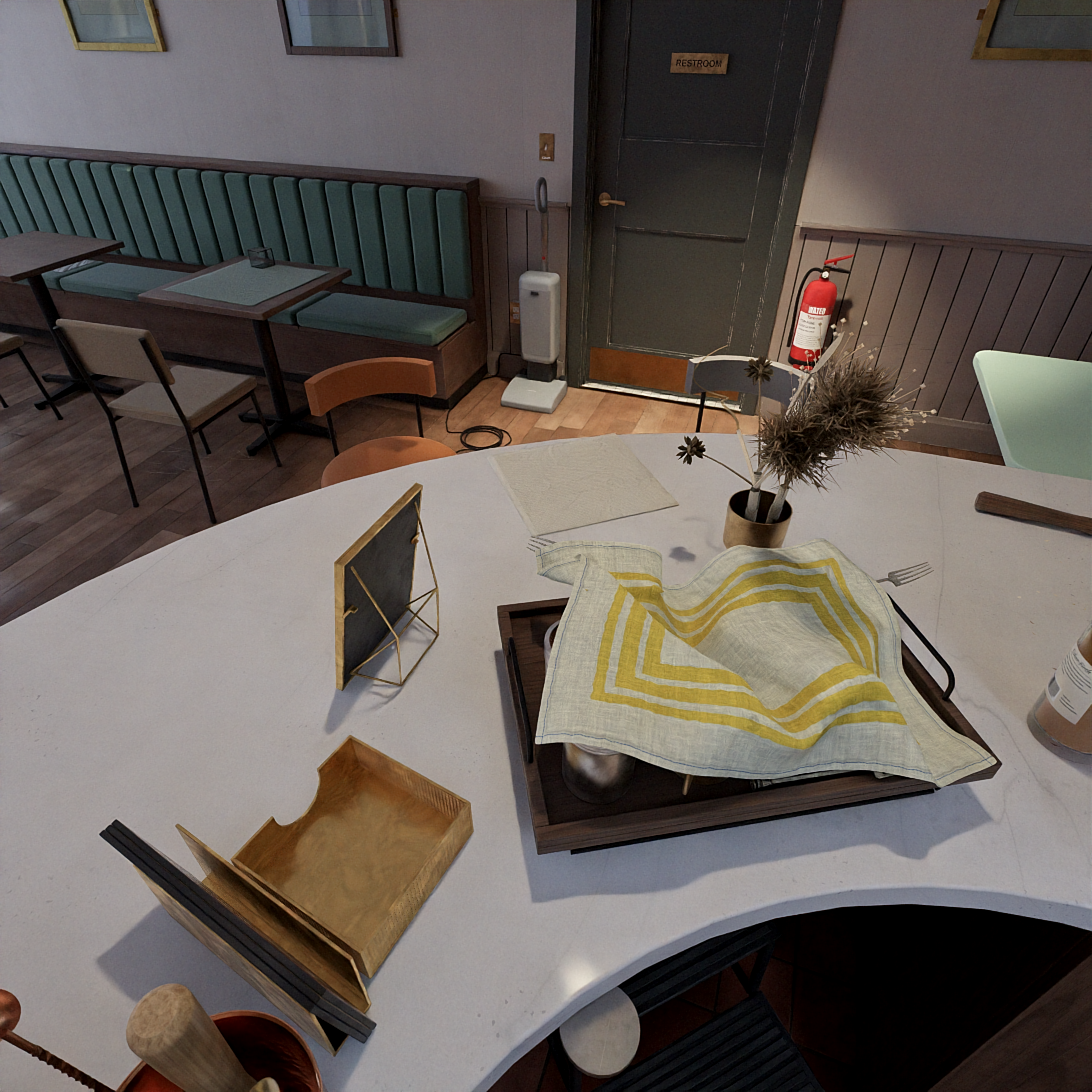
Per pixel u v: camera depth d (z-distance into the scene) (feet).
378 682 2.667
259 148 12.283
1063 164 8.621
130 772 2.349
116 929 1.947
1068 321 9.569
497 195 11.299
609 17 9.574
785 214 9.964
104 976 1.852
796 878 2.064
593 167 10.673
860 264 10.052
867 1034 4.214
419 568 3.214
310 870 2.072
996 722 2.519
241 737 2.463
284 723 2.512
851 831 2.183
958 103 8.631
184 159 12.559
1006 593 3.081
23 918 1.970
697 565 3.234
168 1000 1.093
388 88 10.915
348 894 2.015
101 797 2.274
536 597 3.056
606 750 1.875
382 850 2.121
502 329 12.698
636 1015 1.895
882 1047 3.921
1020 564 3.243
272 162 12.318
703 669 2.060
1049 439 4.661
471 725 2.506
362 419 11.821
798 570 2.573
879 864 2.098
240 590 3.090
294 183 11.744
